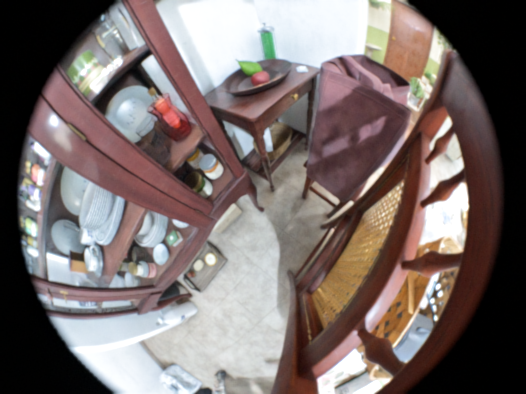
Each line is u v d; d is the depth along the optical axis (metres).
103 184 0.173
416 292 0.097
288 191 1.107
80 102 0.065
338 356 0.065
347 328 0.083
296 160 1.189
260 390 0.496
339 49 0.389
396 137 0.216
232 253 1.015
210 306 0.890
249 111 0.461
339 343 0.073
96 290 0.196
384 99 0.183
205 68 0.496
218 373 0.571
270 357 0.667
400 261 0.086
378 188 0.294
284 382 0.057
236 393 0.481
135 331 0.367
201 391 0.429
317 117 0.342
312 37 0.404
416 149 0.133
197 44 0.370
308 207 1.038
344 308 0.117
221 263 0.992
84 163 0.122
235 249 1.022
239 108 0.478
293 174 1.149
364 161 0.340
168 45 0.126
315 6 0.218
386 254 0.114
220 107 0.505
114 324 0.288
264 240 1.012
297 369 0.074
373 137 0.268
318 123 0.354
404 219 0.112
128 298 0.348
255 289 0.899
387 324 0.119
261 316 0.818
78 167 0.111
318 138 0.405
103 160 0.159
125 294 0.325
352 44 0.322
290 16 0.330
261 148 0.641
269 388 0.503
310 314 0.191
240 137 1.025
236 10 0.305
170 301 0.692
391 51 0.985
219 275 0.971
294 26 0.384
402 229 0.107
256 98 0.487
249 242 1.024
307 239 0.962
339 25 0.264
